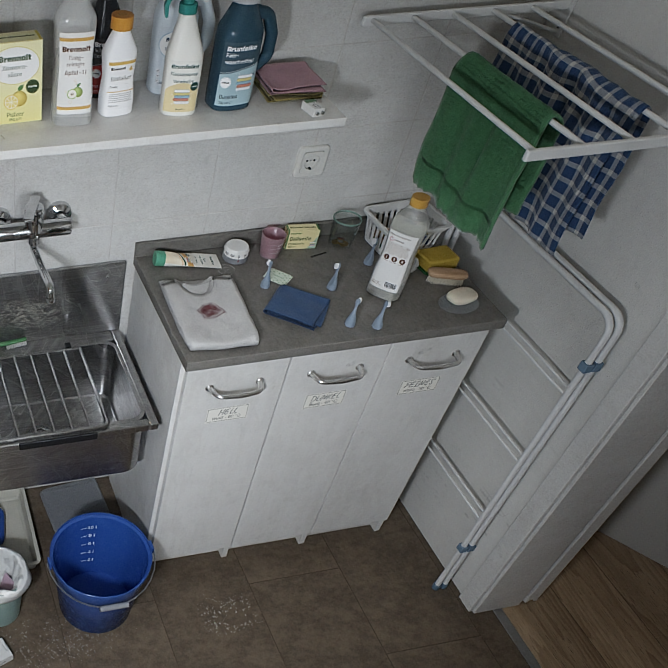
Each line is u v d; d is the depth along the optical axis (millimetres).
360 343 1940
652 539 2562
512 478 2130
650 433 1915
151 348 2136
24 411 2380
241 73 1659
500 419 2237
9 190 1949
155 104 1735
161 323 2027
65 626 2434
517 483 2209
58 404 2399
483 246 1650
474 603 2436
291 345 1917
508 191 1555
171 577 2549
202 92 1773
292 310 1982
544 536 2190
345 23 1813
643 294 1759
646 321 1761
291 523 2500
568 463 2010
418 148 2092
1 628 2429
